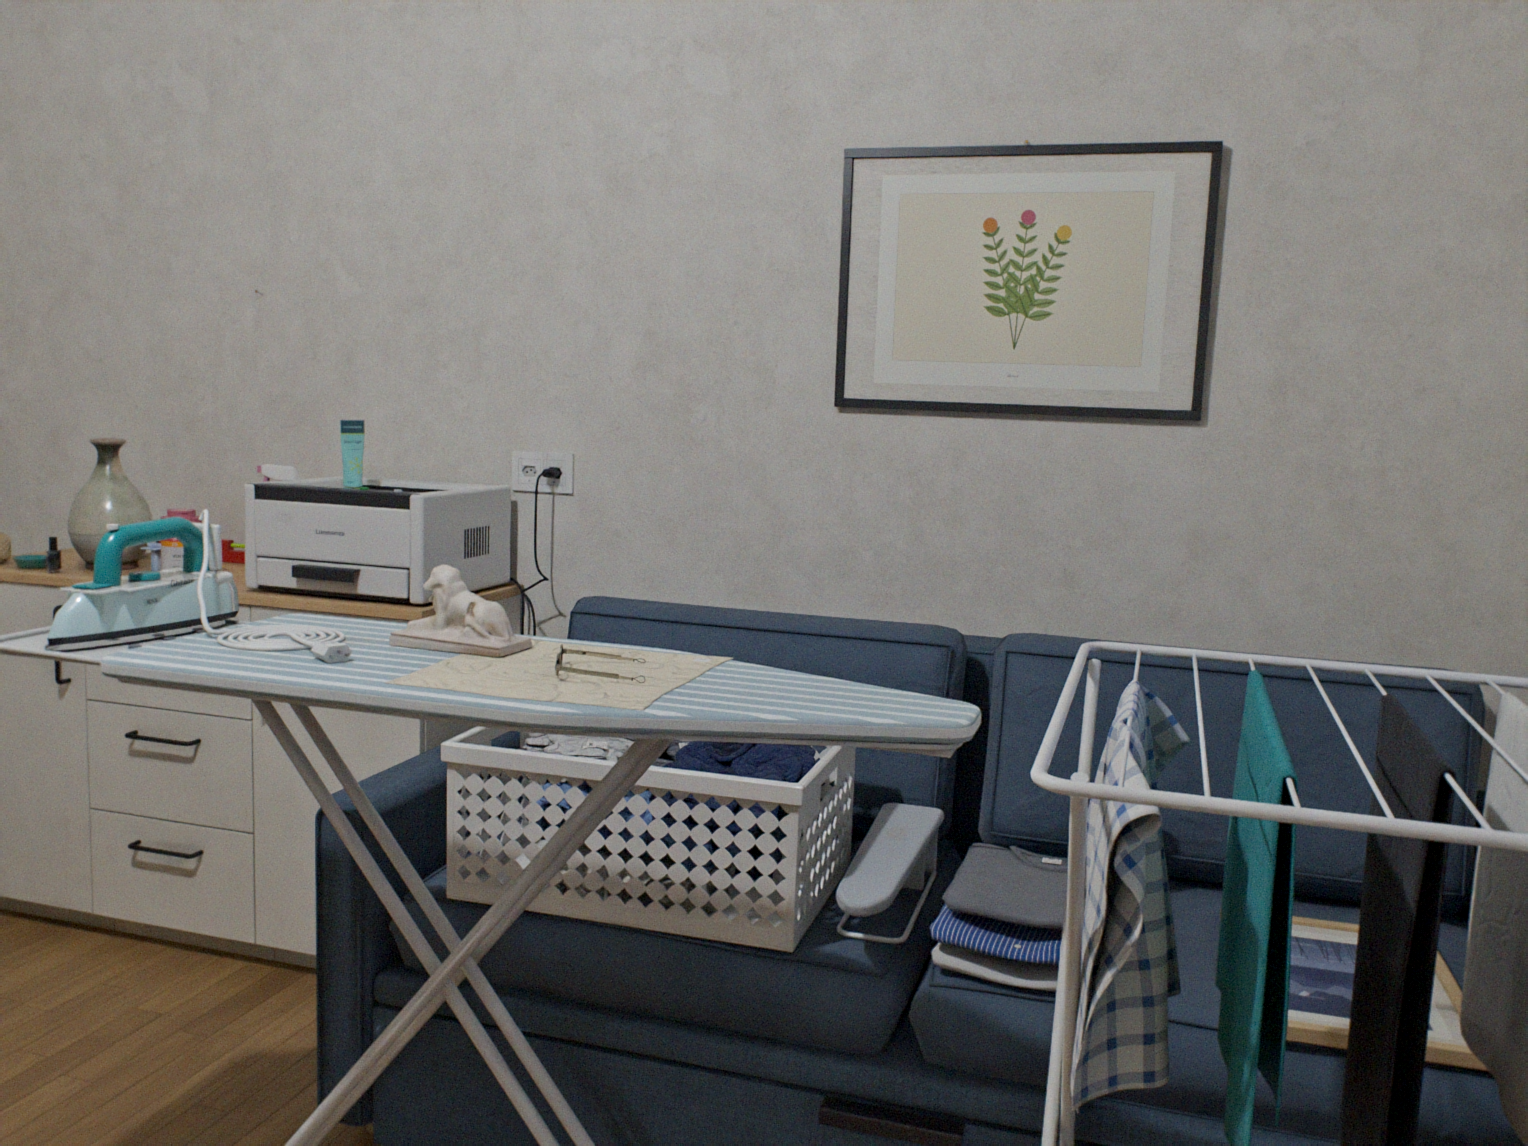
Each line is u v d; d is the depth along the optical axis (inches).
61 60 121.82
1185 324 94.61
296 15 113.94
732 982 74.36
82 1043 94.66
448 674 58.29
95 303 123.86
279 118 115.63
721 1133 75.12
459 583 64.13
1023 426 99.47
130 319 122.88
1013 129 97.19
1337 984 71.34
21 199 125.04
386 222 113.66
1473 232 89.01
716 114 103.79
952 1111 70.74
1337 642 94.60
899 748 53.15
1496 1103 63.22
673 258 106.24
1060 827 87.64
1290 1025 65.74
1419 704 82.61
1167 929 53.38
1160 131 94.18
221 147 117.75
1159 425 96.53
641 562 110.19
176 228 120.18
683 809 75.00
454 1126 80.59
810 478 104.94
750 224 104.00
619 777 57.24
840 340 102.05
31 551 129.65
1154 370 95.64
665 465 108.53
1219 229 93.76
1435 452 91.26
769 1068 73.65
